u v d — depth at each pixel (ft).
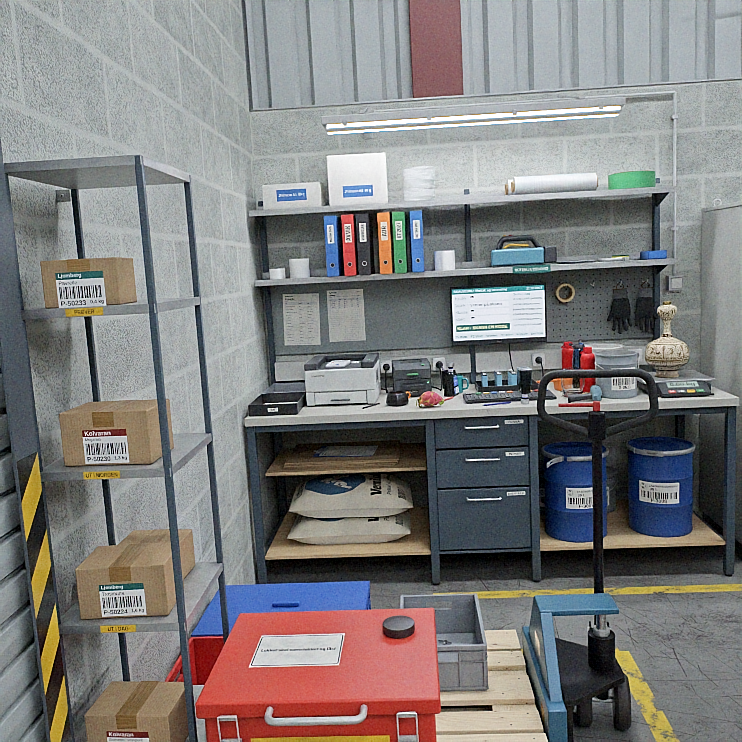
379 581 12.430
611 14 13.547
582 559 12.884
